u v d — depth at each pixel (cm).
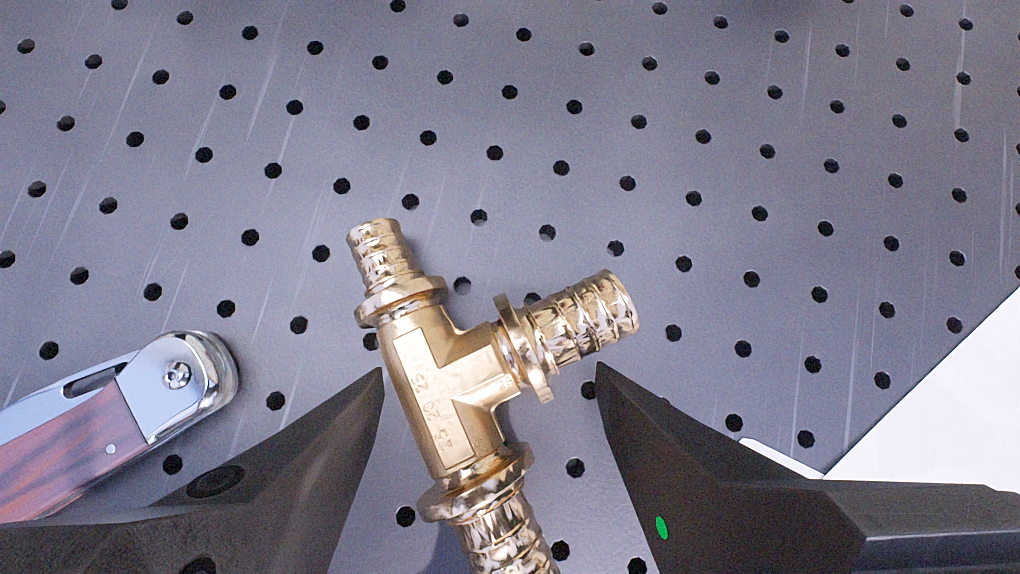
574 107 15.7
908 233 14.9
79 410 11.5
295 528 7.6
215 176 14.2
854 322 14.3
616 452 10.8
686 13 16.0
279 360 13.3
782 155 15.2
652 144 15.1
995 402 14.0
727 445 7.9
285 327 13.5
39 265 13.4
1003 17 16.6
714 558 7.1
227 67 14.8
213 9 15.2
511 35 15.5
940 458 13.6
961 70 16.1
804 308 14.3
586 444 13.3
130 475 12.5
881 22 16.3
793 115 15.5
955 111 15.8
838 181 15.1
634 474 9.9
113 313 13.3
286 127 14.6
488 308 13.8
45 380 12.9
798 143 15.3
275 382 13.2
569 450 13.2
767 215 14.9
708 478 7.1
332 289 13.7
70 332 13.1
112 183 14.0
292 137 14.5
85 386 12.9
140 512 5.6
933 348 14.3
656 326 14.0
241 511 6.2
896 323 14.4
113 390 11.6
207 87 14.7
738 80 15.7
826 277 14.5
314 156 14.4
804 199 15.0
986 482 13.5
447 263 14.0
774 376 13.9
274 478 7.0
